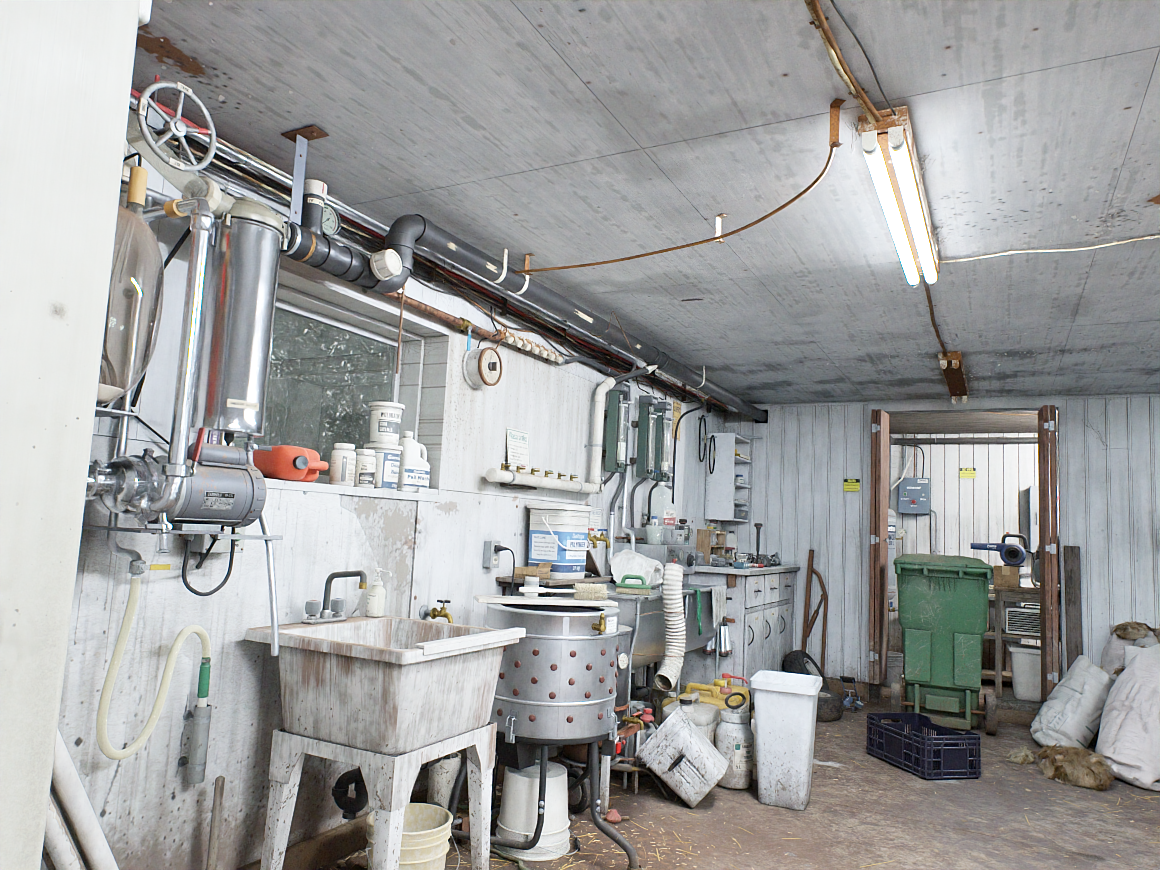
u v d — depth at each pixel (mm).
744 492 6506
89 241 381
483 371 3413
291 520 2598
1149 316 3659
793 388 5815
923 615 5269
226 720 2380
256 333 2080
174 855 2232
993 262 3063
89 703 2026
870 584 5780
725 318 4032
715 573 5164
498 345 3587
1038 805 3730
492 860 2796
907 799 3707
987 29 1699
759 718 3552
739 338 4429
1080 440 5494
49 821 1718
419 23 1771
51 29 367
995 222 2689
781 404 6474
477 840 2477
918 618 5279
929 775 4019
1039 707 5425
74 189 375
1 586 347
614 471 4521
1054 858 3098
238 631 2417
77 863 1774
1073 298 3453
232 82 2056
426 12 1732
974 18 1666
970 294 3462
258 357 2084
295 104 2148
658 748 3460
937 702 5204
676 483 5694
